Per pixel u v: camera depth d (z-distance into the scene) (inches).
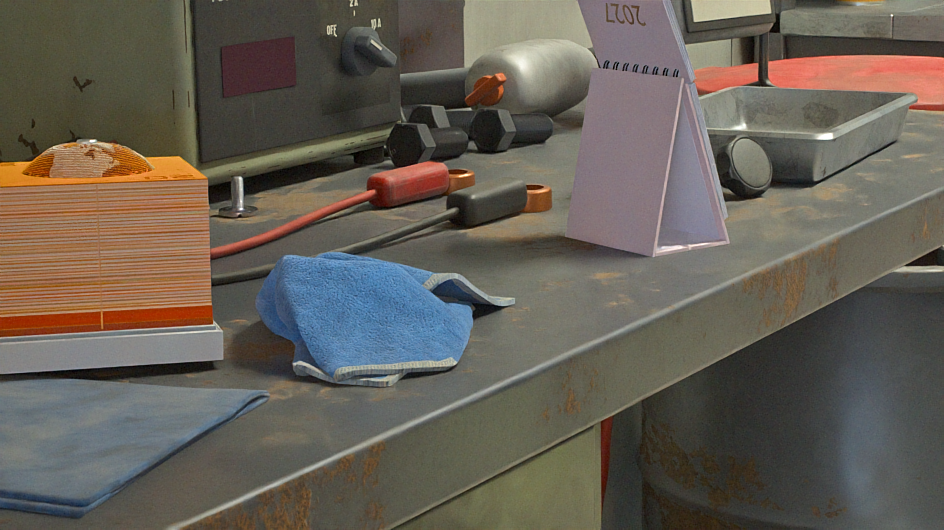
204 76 48.23
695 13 61.28
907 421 72.25
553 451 36.25
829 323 72.07
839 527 73.26
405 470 30.31
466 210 45.75
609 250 43.12
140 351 33.27
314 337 33.19
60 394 31.86
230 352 34.87
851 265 45.29
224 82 48.85
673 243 43.42
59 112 50.20
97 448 28.91
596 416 35.44
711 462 76.05
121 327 33.25
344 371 32.44
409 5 70.74
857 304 71.62
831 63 80.17
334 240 44.78
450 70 64.16
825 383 72.57
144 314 33.33
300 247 44.06
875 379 72.05
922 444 72.42
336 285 33.80
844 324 71.90
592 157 44.15
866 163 54.24
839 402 72.54
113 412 30.80
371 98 54.24
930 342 71.64
